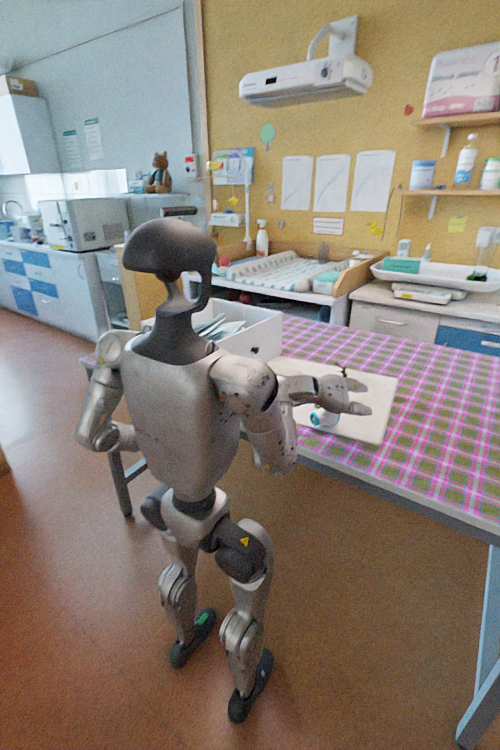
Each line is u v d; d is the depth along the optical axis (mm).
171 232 497
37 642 1225
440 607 1312
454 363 1249
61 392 2700
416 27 1665
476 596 1345
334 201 2178
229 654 944
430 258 1993
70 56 2985
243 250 2507
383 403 1022
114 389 690
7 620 1288
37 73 3301
